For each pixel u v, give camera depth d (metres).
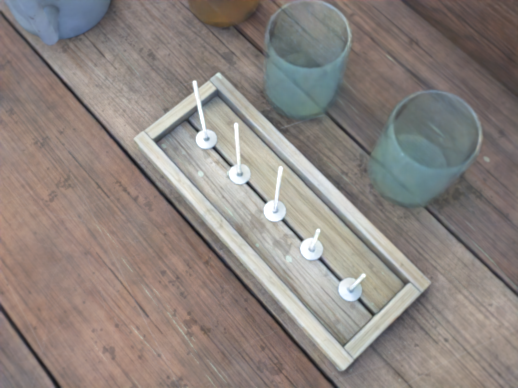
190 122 0.519
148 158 0.502
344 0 0.568
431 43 0.550
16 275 0.475
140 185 0.502
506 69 0.514
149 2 0.569
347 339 0.446
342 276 0.463
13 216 0.493
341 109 0.526
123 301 0.467
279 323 0.469
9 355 0.453
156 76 0.540
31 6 0.435
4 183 0.504
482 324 0.458
